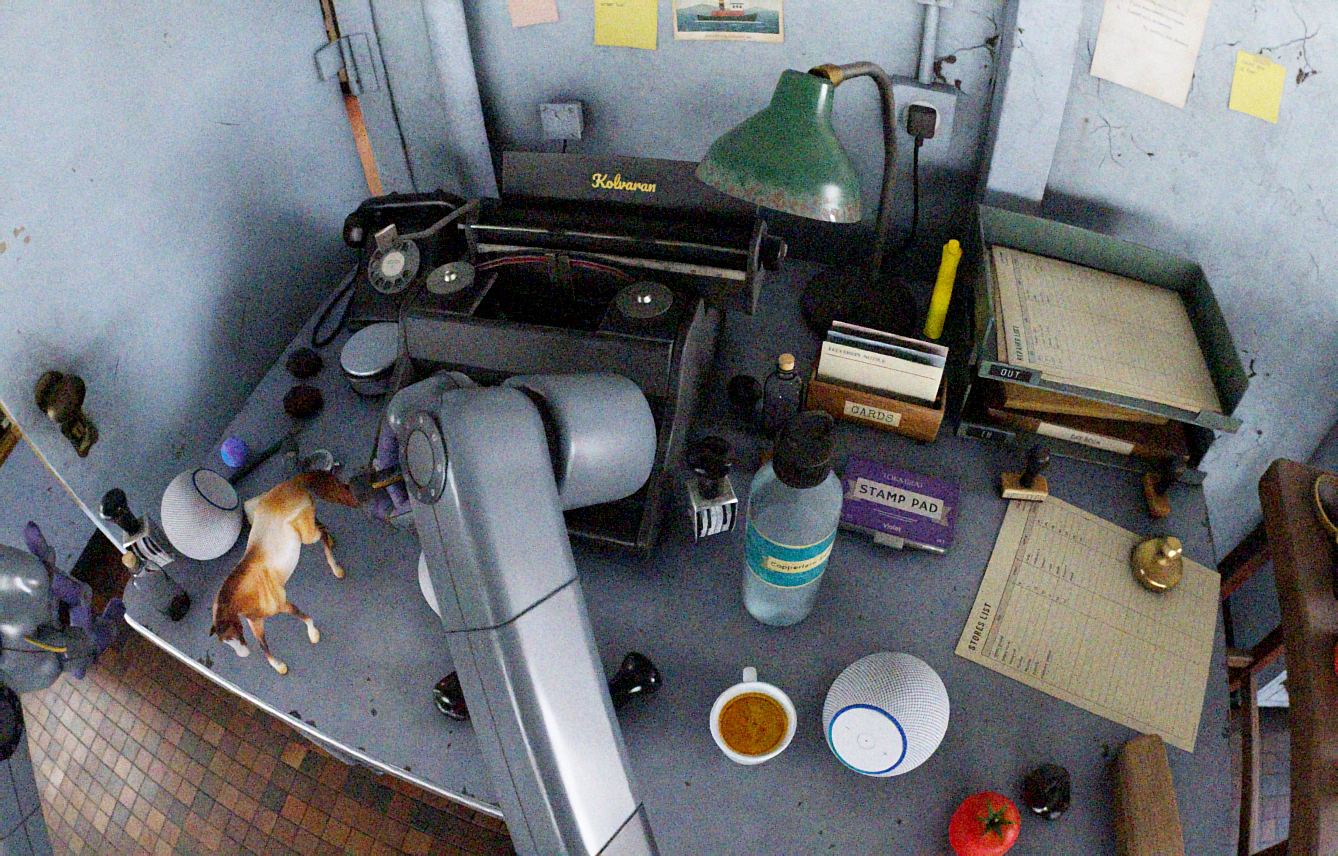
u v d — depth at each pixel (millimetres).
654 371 639
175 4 620
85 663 407
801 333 844
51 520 1337
